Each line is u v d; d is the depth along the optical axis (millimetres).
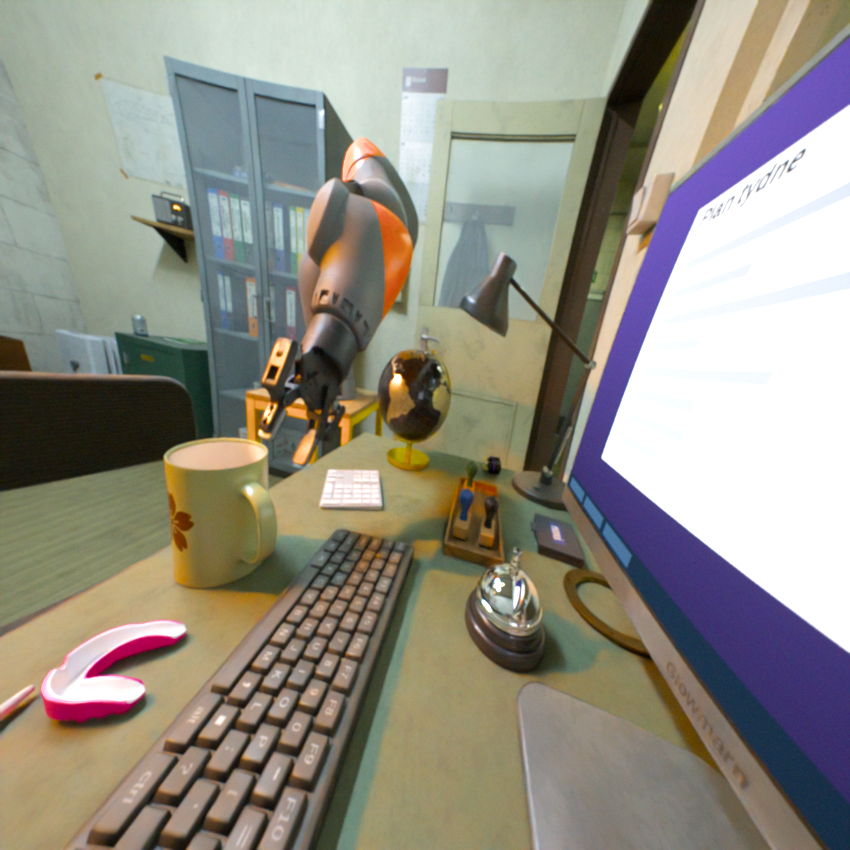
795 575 140
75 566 1413
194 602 339
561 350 1812
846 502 132
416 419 688
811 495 141
